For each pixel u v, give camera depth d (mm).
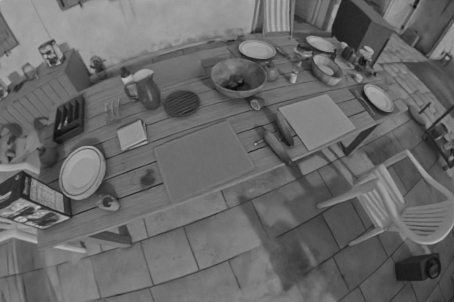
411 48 3755
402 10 4009
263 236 1322
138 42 2139
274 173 1573
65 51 1659
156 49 2362
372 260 1224
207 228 1329
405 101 2293
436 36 3088
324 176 1583
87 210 633
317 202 1465
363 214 1421
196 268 1184
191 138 807
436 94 2644
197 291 1105
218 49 1177
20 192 360
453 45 3517
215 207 1410
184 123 852
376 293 1085
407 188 1559
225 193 1468
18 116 1325
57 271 1004
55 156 701
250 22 2575
